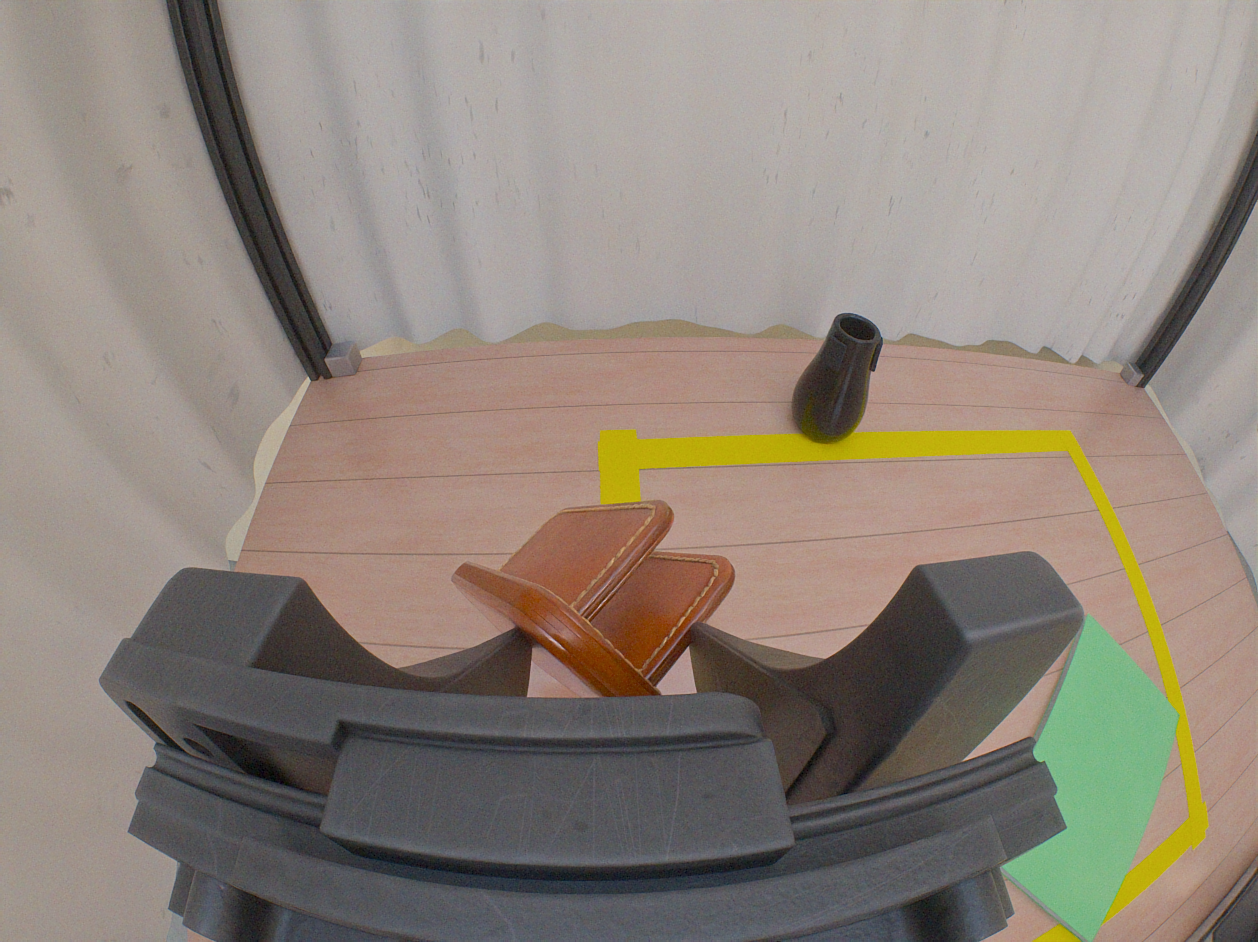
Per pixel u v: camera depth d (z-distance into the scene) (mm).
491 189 370
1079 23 181
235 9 179
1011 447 419
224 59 199
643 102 324
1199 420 406
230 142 246
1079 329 482
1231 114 159
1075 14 176
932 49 262
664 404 440
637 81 308
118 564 220
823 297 466
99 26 92
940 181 352
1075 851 186
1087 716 246
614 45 278
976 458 409
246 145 266
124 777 173
